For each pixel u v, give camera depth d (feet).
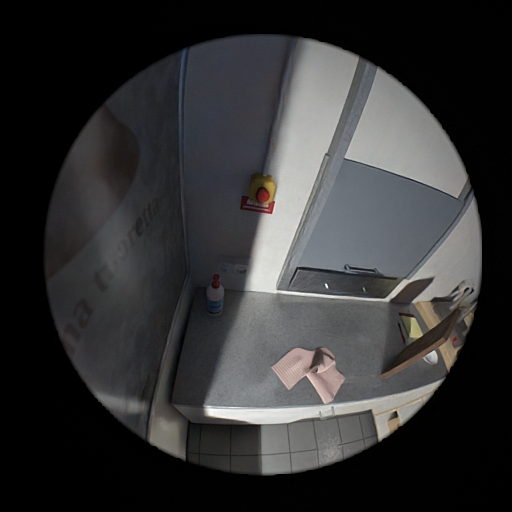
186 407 1.897
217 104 1.426
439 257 2.745
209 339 2.342
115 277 0.812
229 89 1.359
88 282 0.626
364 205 1.928
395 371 2.160
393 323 3.090
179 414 2.585
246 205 2.050
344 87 1.357
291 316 2.833
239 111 1.471
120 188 0.762
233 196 1.977
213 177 1.835
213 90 1.355
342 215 2.002
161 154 1.127
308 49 1.169
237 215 2.129
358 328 2.893
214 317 2.577
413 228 2.147
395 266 2.589
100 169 0.609
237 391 1.972
